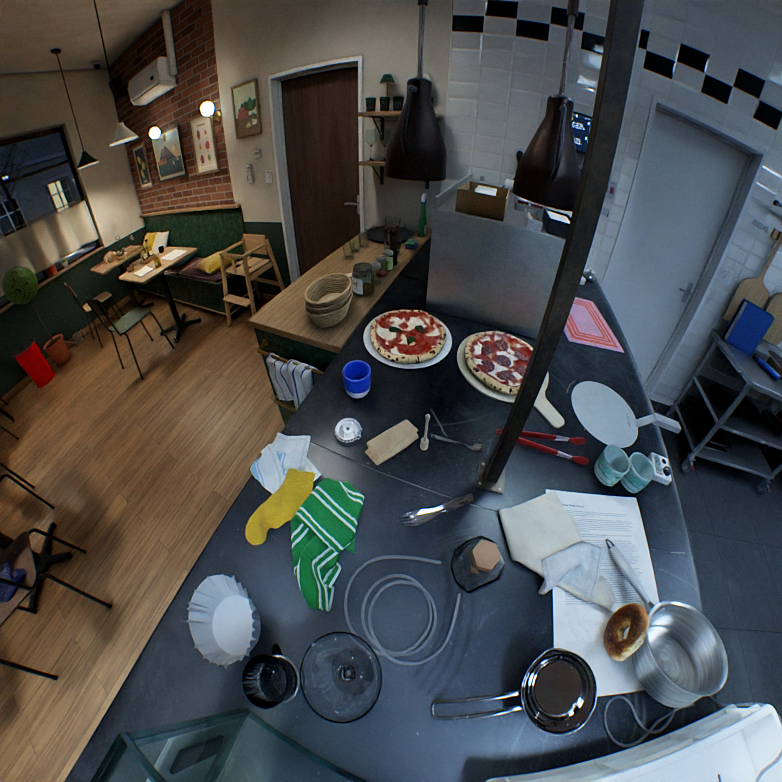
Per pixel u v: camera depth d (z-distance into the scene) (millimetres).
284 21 1332
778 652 594
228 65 1608
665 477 594
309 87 1708
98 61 1510
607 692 304
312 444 707
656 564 459
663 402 1969
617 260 1679
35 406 1681
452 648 401
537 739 274
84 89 1613
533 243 874
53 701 473
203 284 2600
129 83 1677
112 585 944
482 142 1542
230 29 1407
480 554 431
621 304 1831
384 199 1999
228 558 483
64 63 1236
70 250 2144
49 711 441
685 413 1751
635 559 478
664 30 724
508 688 343
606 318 1248
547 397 850
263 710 300
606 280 1693
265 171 2149
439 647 403
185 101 1883
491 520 581
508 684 348
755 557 999
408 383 875
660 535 506
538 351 416
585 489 622
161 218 2940
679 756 163
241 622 400
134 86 1677
